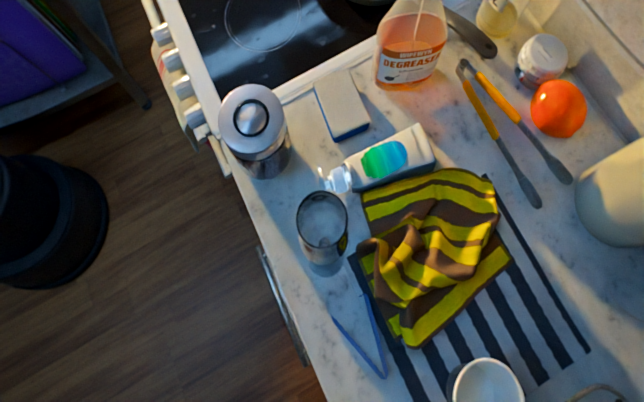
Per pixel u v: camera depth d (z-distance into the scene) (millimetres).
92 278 1464
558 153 621
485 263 574
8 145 1613
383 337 549
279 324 1414
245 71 692
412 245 547
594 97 638
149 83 1684
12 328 1423
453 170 600
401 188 605
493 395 519
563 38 646
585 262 575
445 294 558
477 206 591
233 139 514
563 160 618
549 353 541
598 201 543
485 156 621
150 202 1541
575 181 608
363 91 654
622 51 573
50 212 1286
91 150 1604
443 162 619
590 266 573
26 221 1206
